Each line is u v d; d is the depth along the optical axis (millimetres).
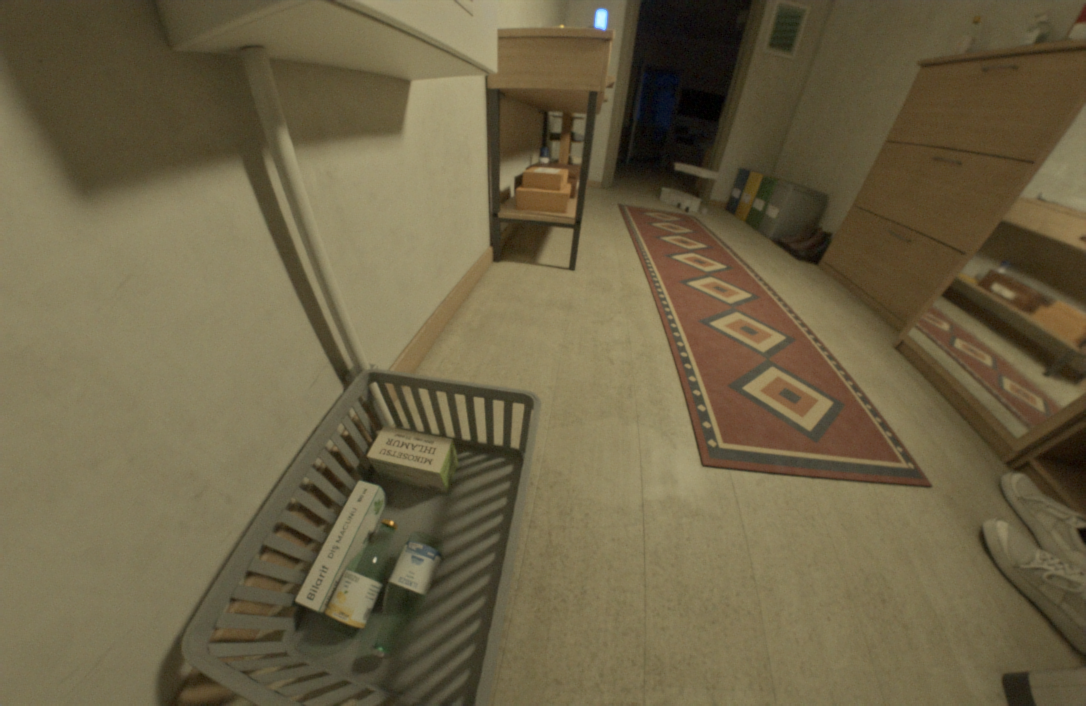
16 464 110
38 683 100
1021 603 271
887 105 1110
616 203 2285
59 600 125
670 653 324
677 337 857
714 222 2108
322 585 332
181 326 223
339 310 399
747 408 651
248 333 298
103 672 144
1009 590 292
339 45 230
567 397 674
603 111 2345
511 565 275
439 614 357
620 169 4611
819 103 1642
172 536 222
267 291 314
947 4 668
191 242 216
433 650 324
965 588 315
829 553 401
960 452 535
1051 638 219
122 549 176
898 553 382
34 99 87
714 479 522
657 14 3759
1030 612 257
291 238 330
